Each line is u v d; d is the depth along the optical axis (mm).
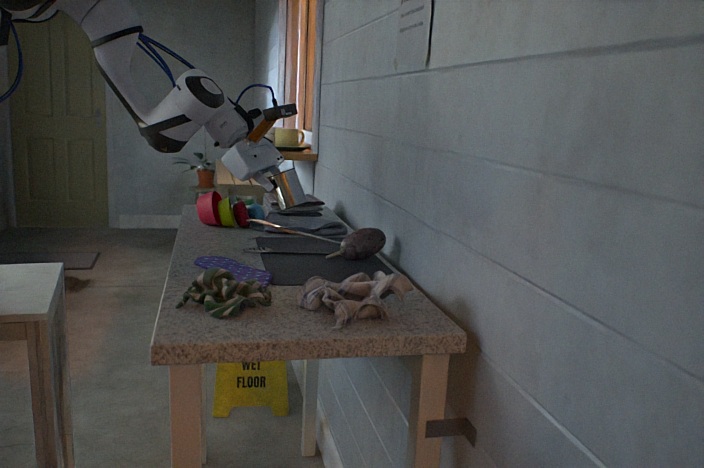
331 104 2070
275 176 1356
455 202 1027
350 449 1785
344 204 1868
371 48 1560
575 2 685
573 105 691
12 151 5381
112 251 4827
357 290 1004
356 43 1720
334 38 2025
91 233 5416
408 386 1266
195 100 1257
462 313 997
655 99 561
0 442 2113
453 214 1035
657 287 559
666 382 546
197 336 862
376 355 900
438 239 1103
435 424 965
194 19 5468
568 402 699
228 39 5566
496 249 880
